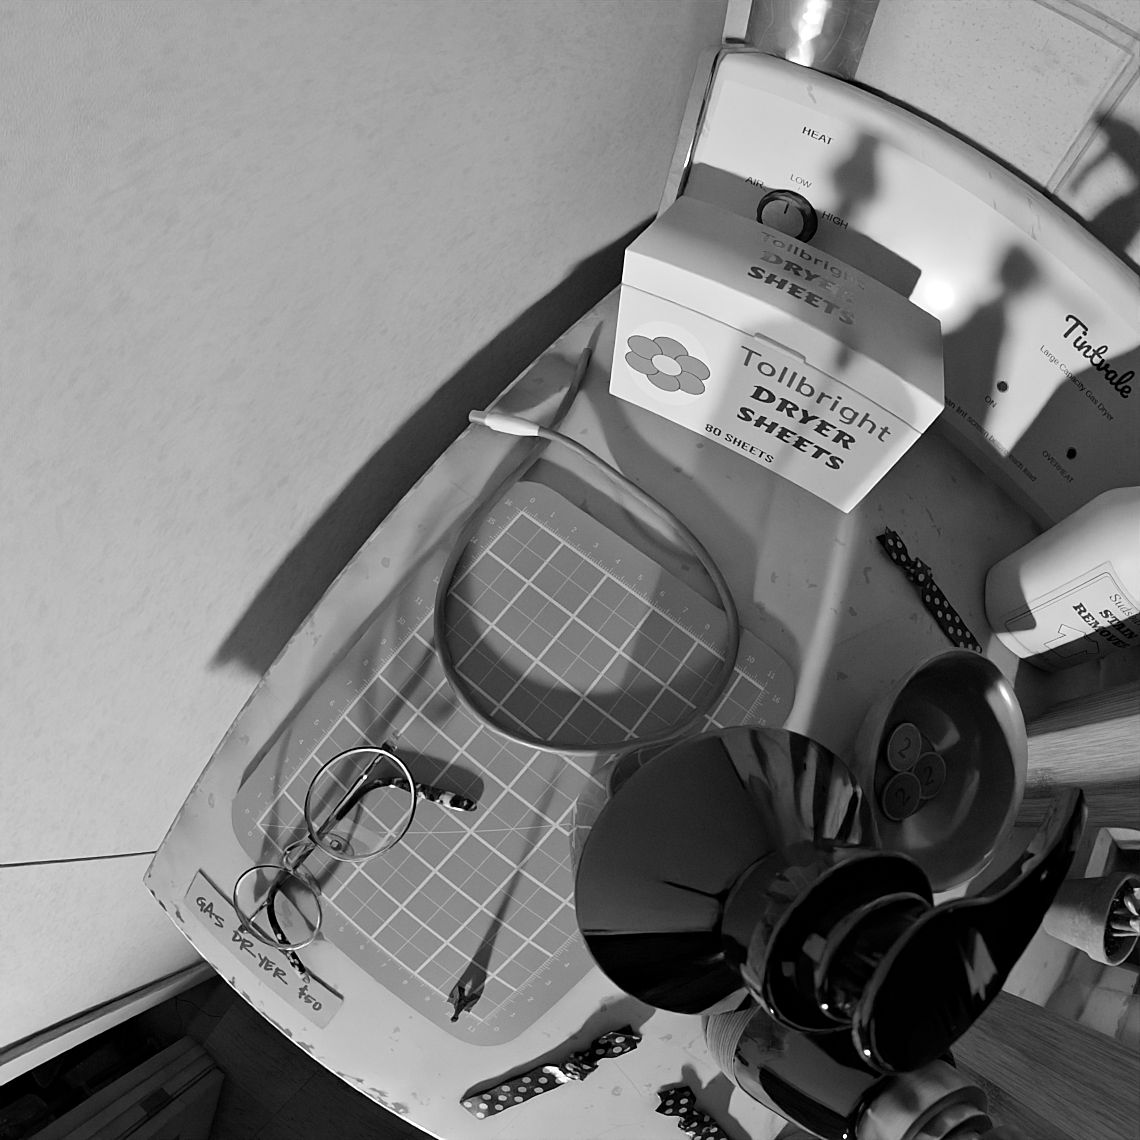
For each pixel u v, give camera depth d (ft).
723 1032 0.383
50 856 0.500
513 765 0.669
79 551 0.457
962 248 0.595
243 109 0.304
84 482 0.425
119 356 0.388
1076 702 0.585
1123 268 0.416
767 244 0.622
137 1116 1.191
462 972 0.551
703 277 0.578
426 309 0.863
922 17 0.462
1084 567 0.477
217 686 0.894
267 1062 2.300
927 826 0.580
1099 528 0.442
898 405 0.565
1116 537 0.407
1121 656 0.697
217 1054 2.240
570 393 0.880
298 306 0.607
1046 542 0.583
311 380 0.729
